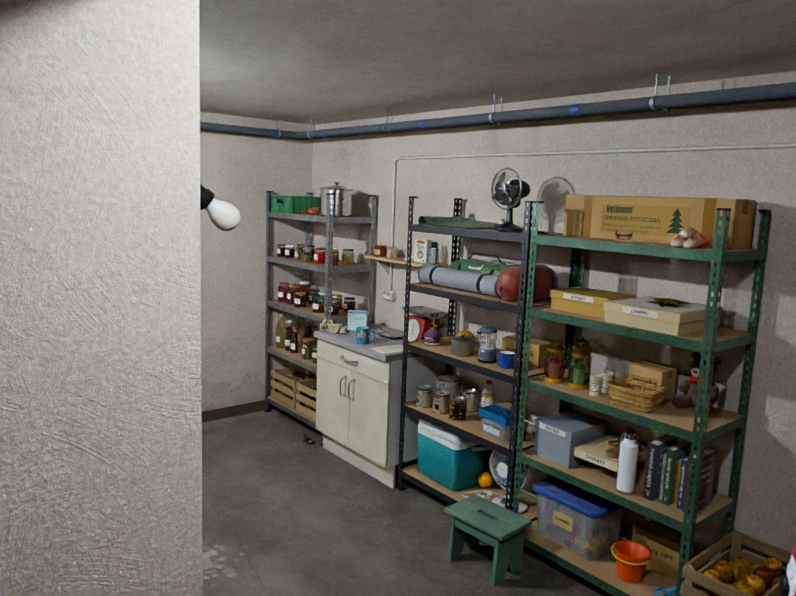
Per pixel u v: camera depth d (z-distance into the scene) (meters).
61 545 1.087
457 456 3.682
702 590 2.498
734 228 2.560
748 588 2.424
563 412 3.330
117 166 1.063
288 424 5.055
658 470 2.763
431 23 2.069
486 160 3.847
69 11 0.989
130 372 1.121
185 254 1.155
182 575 1.236
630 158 3.126
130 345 1.115
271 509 3.692
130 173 1.077
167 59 1.090
